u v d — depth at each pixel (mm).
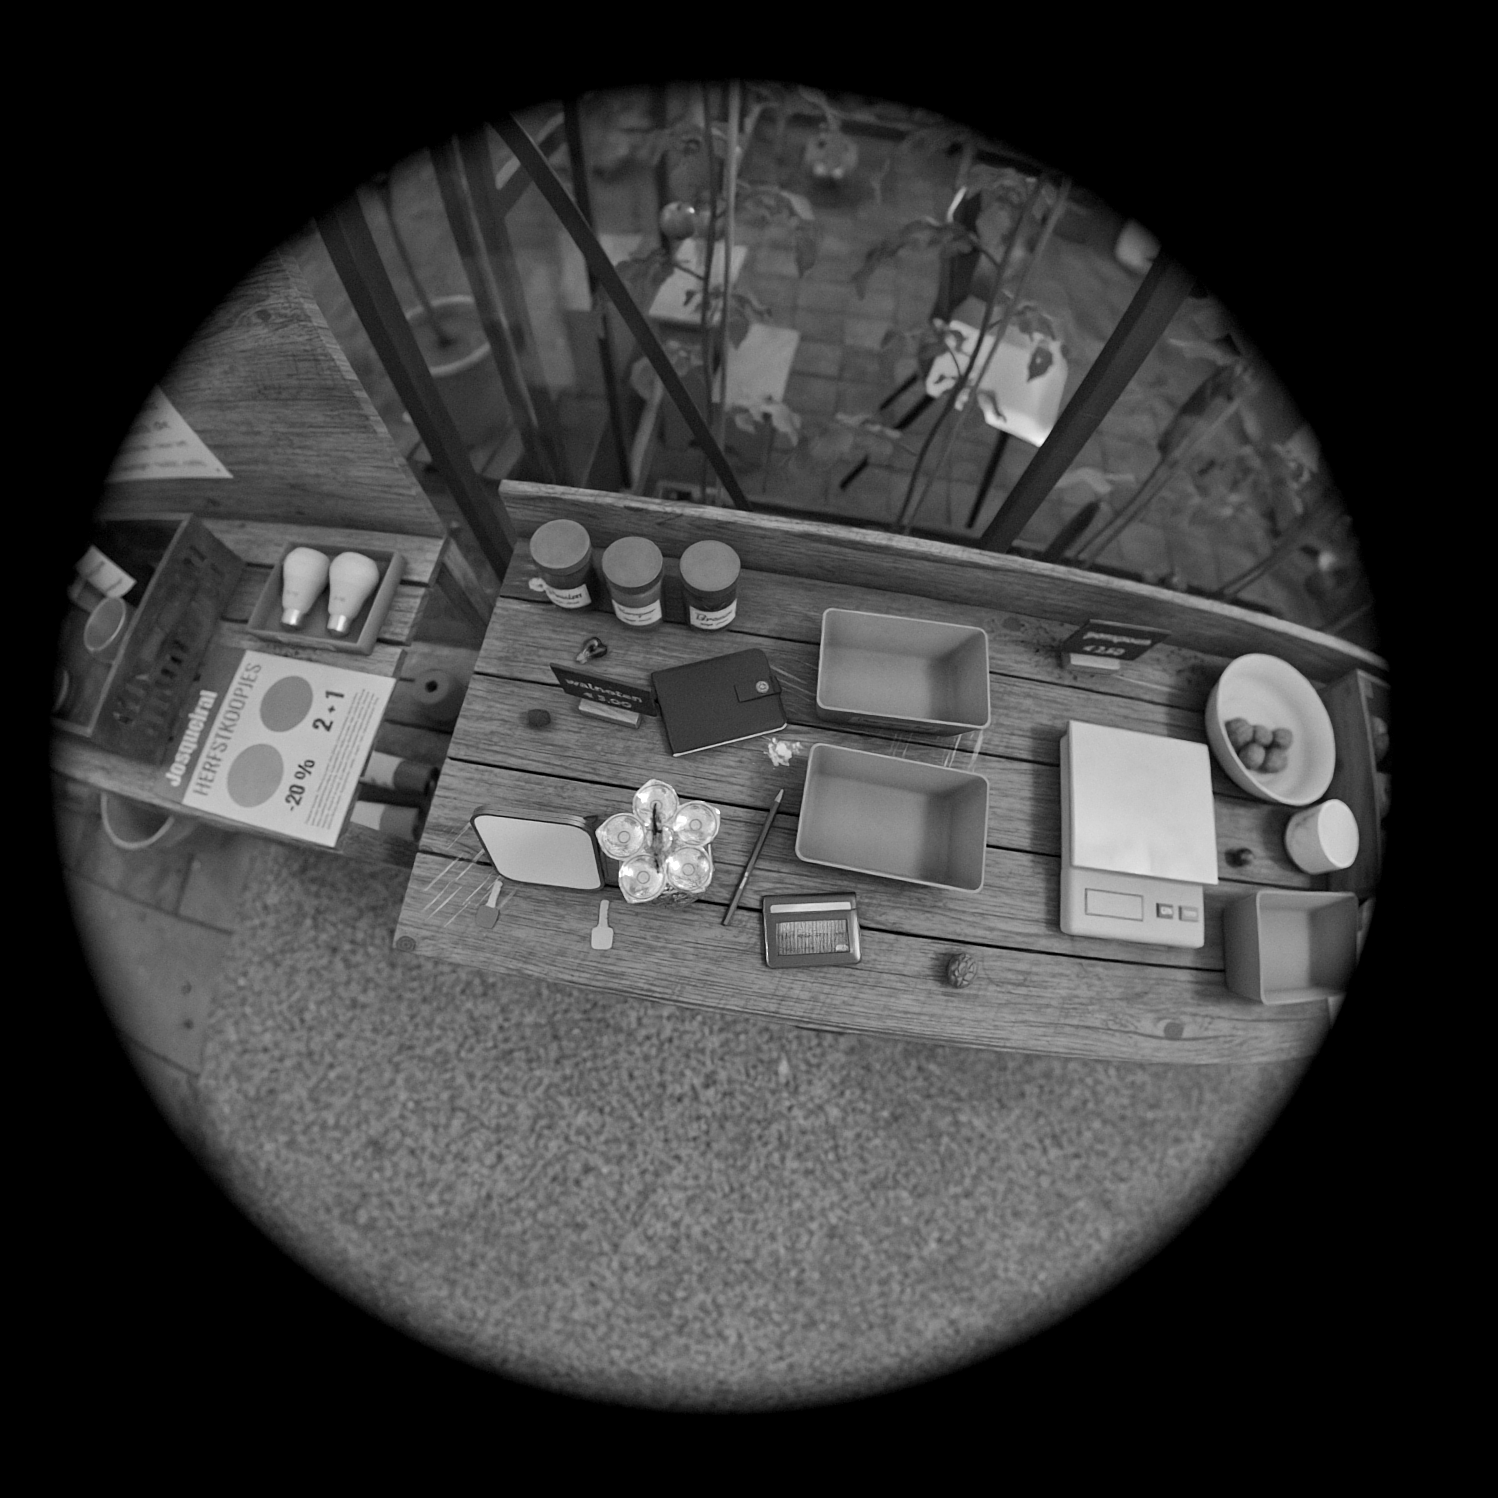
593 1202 1243
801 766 669
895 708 691
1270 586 1846
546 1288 1173
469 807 643
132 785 636
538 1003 1379
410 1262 1176
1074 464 1977
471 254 738
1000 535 724
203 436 591
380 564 737
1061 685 716
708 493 1360
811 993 592
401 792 1030
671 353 1020
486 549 932
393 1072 1319
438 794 647
